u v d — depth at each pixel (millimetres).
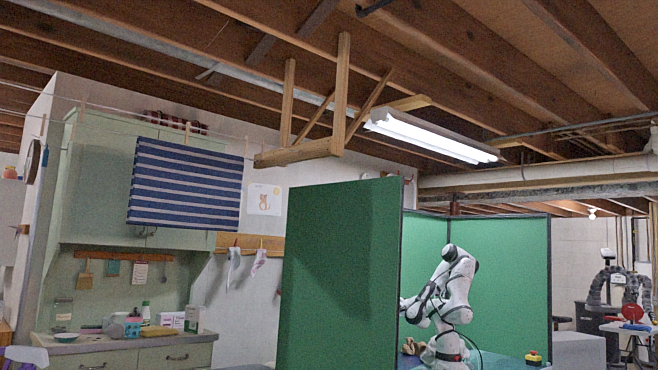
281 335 2158
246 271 2920
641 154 3006
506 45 2151
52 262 2035
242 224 2925
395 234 1727
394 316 1673
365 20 2052
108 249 2358
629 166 3003
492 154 3026
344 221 1949
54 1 1599
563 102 2585
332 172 3493
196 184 1984
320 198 2092
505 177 3677
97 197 2097
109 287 2347
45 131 2260
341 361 1839
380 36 2149
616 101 2845
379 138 3308
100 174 2113
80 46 1997
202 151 2022
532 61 2338
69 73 2321
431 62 2421
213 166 2044
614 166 3070
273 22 1726
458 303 2131
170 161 1911
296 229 2192
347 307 1859
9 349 925
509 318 2839
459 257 2303
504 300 2881
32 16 1879
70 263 2234
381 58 2142
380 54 2140
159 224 1859
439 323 2181
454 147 2950
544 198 4144
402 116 2473
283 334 2147
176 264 2597
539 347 2678
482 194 4446
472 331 3013
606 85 2606
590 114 2881
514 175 3615
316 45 1867
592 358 3712
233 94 2508
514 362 2636
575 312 6957
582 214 7551
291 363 2072
